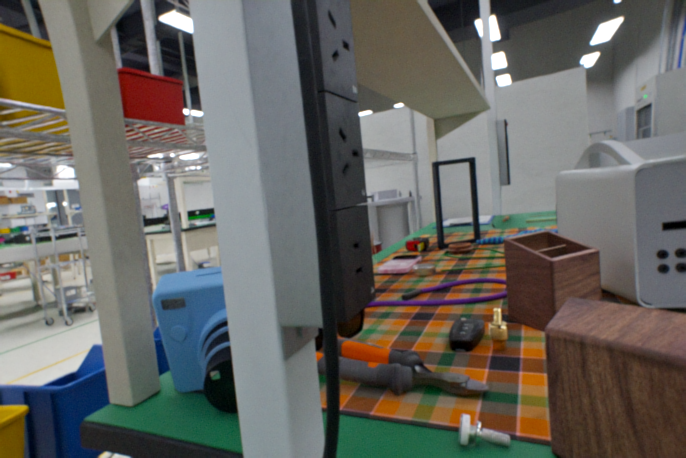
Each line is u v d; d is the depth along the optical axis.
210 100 0.233
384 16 0.685
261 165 0.220
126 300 0.436
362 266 0.231
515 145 2.991
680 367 0.221
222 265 0.244
